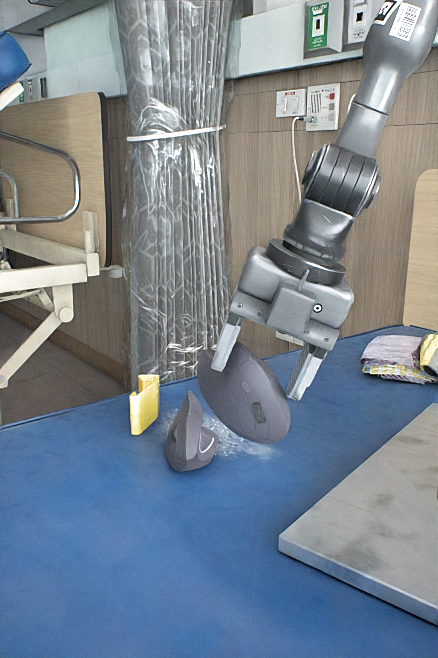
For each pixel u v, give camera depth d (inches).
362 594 20.65
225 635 18.80
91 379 121.70
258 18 71.33
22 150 96.73
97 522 24.40
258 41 71.94
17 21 126.90
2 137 67.47
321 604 20.17
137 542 23.13
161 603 20.06
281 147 73.98
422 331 51.82
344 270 20.09
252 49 72.96
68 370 126.81
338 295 19.64
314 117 68.05
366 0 58.51
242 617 19.53
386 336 43.84
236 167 81.31
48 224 93.20
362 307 68.01
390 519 23.50
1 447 31.19
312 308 19.02
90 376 123.35
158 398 34.36
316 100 67.75
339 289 19.69
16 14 126.69
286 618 19.54
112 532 23.74
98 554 22.46
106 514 24.93
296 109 70.24
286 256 19.32
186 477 27.90
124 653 18.09
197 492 26.64
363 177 18.53
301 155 71.57
